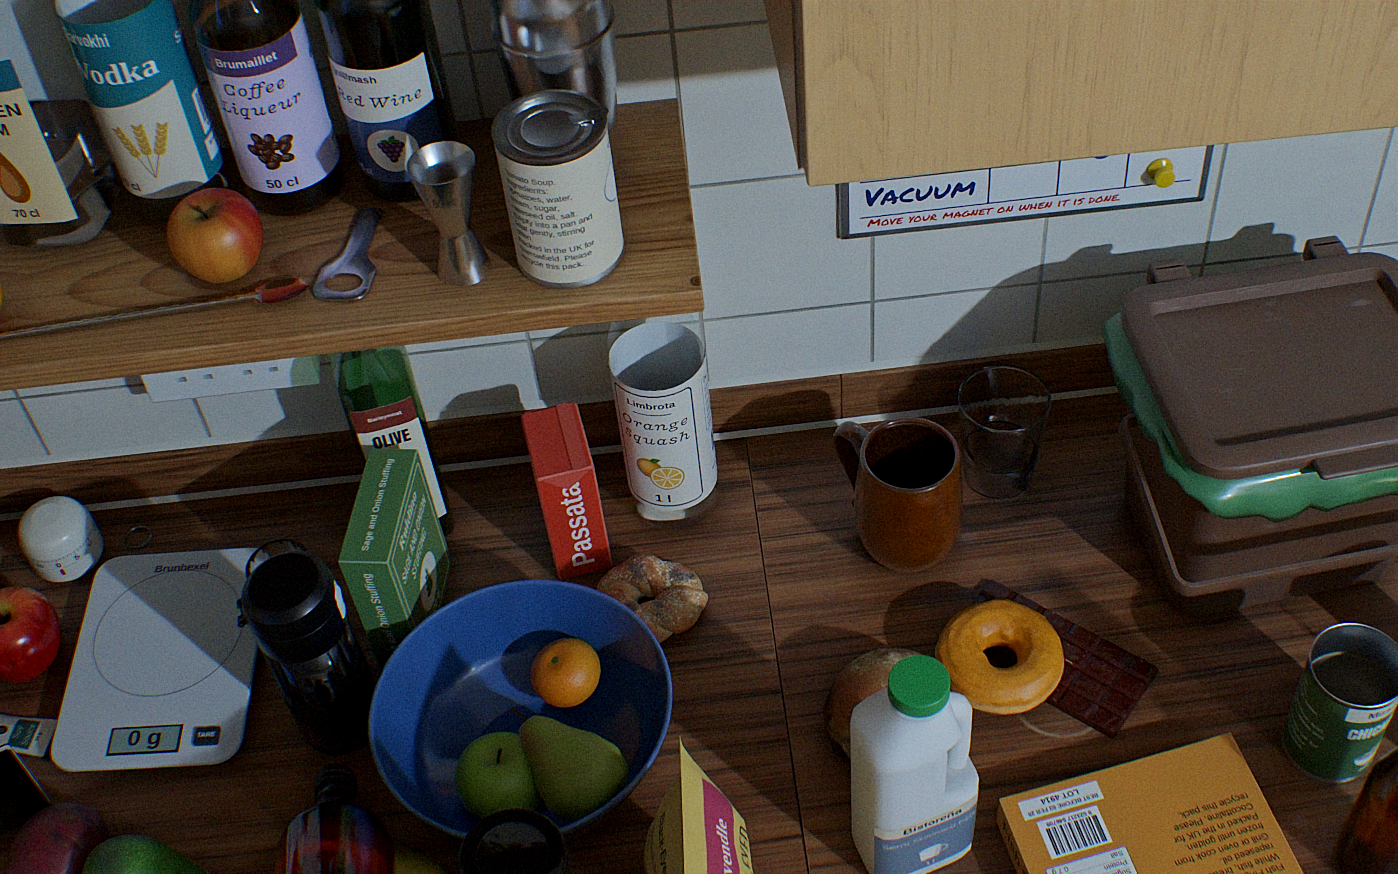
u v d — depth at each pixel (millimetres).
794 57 861
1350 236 1438
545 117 1046
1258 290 1300
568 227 1049
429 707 1258
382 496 1259
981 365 1476
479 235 1127
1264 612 1340
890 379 1472
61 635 1325
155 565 1378
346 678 1210
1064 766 1244
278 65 1059
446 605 1263
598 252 1076
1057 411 1507
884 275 1395
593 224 1058
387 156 1118
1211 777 1193
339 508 1445
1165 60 871
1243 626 1330
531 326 1082
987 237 1380
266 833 1216
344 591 1380
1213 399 1226
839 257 1373
